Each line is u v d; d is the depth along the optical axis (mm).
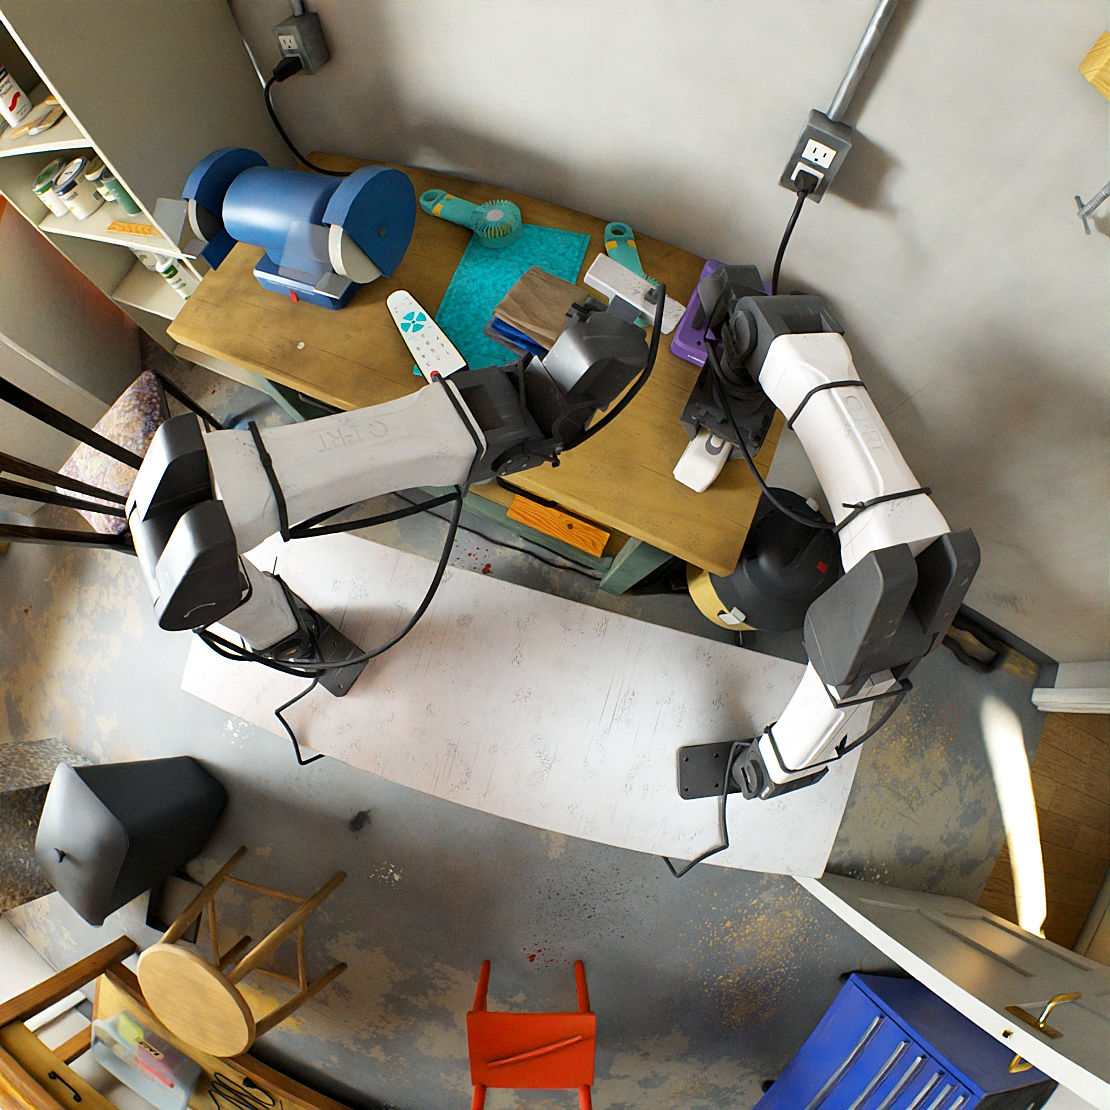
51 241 879
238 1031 727
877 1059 830
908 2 252
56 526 1573
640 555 967
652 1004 1290
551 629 676
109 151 479
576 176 723
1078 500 737
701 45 428
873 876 1364
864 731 649
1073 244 370
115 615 1513
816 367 343
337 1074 1199
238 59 572
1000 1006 478
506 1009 1286
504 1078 968
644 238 773
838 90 394
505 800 634
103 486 1096
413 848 1396
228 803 1405
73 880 794
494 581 687
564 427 439
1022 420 685
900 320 679
